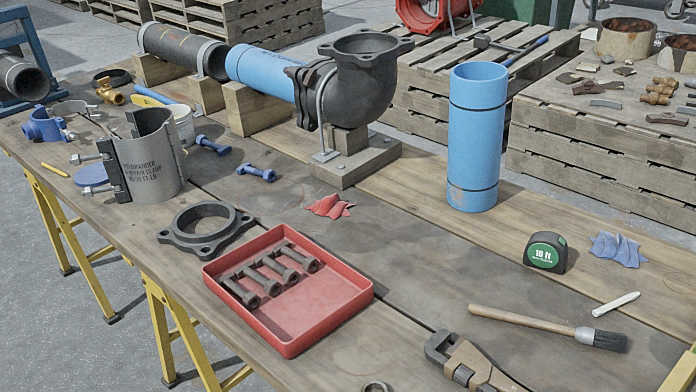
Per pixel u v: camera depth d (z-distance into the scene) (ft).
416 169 5.013
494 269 3.857
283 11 15.574
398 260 4.005
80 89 7.208
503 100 3.957
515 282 3.737
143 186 4.734
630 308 3.478
